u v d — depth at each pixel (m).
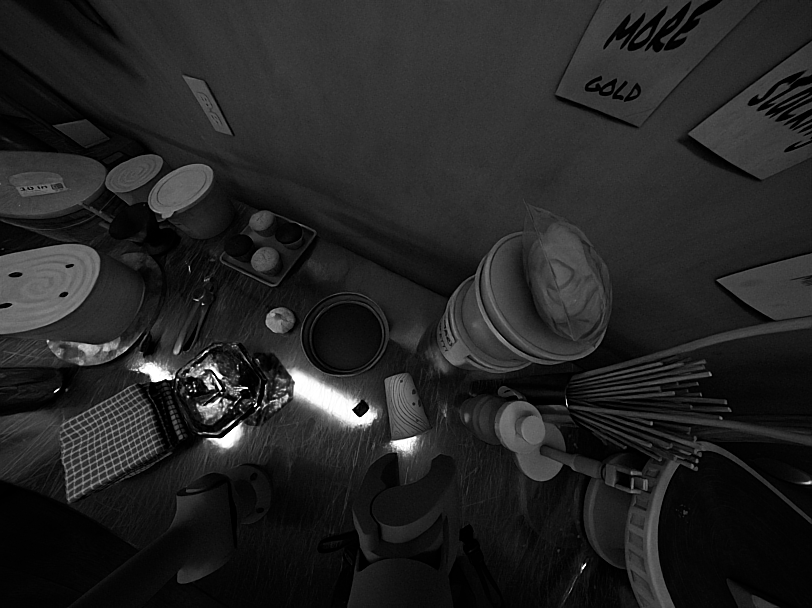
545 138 0.219
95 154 0.521
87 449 0.251
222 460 0.335
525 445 0.255
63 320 0.270
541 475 0.371
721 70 0.126
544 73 0.167
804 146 0.138
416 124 0.271
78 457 0.247
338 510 0.336
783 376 0.301
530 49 0.155
